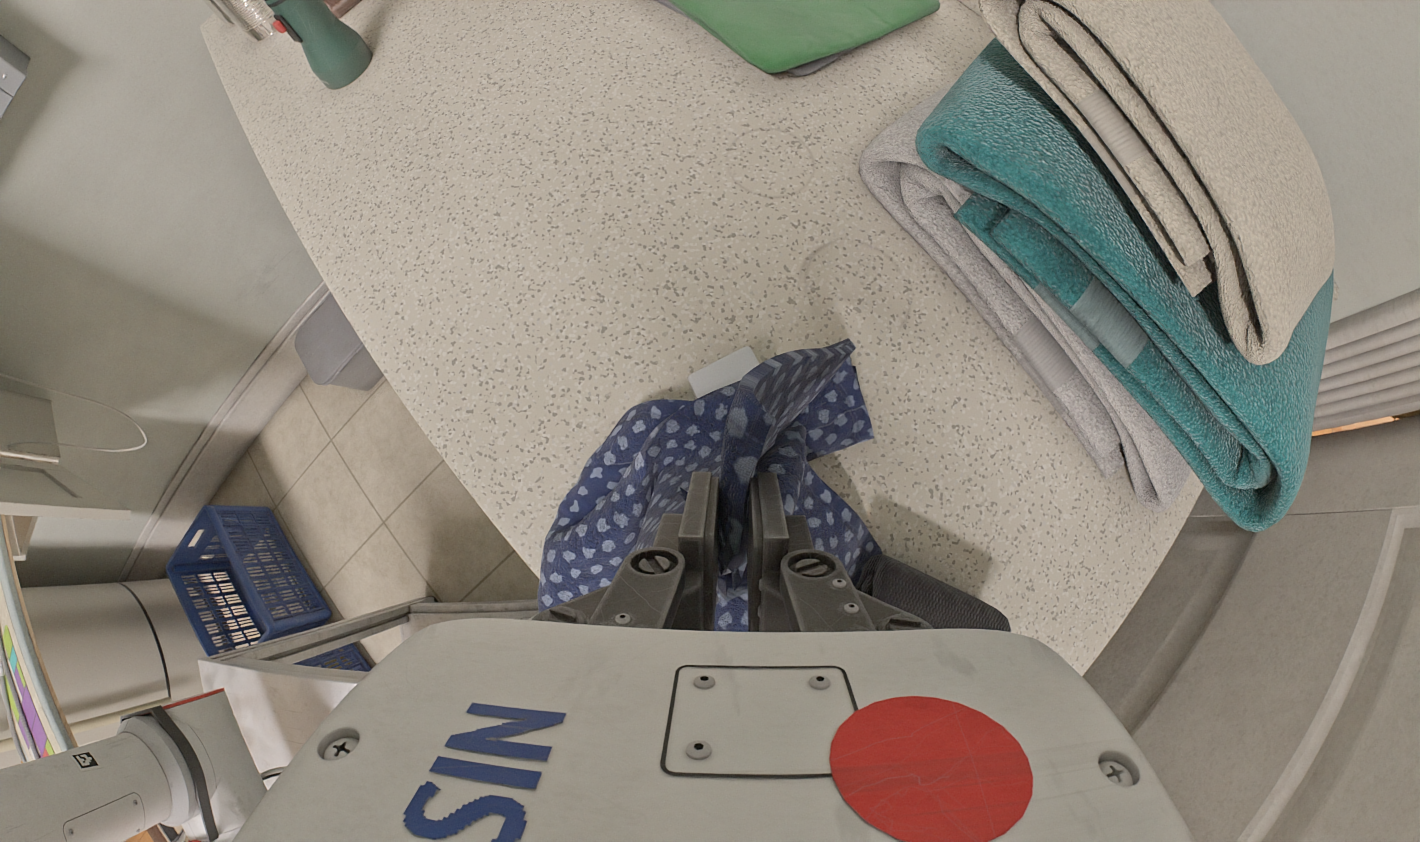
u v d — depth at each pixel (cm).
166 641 93.5
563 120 34.9
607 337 31.9
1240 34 17.0
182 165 61.9
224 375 105.8
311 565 122.3
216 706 35.0
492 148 34.9
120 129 46.2
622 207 33.3
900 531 29.1
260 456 128.4
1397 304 14.6
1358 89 10.3
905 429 30.0
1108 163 17.1
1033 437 29.4
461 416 31.7
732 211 32.8
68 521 77.9
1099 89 15.8
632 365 31.6
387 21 39.0
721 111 34.2
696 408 25.9
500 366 32.0
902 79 34.2
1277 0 12.2
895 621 8.2
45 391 58.1
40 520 68.2
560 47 36.3
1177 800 20.6
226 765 32.2
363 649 118.0
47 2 19.8
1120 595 27.3
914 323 31.0
